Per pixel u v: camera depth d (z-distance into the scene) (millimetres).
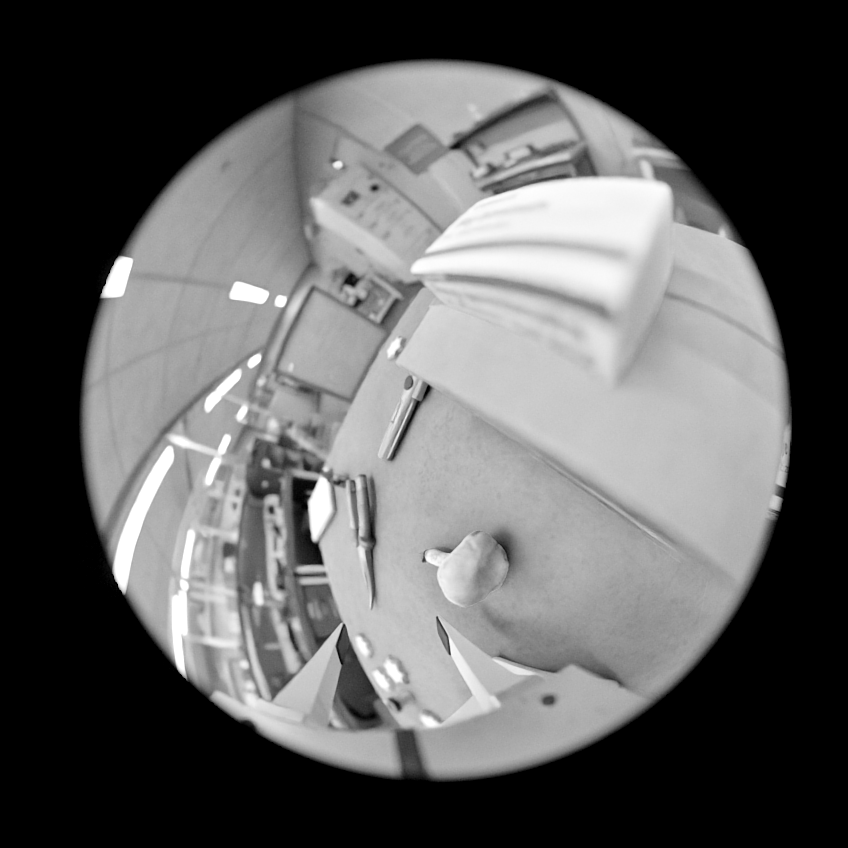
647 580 50
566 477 125
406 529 223
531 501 139
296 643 625
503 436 176
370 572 234
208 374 2125
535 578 111
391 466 282
